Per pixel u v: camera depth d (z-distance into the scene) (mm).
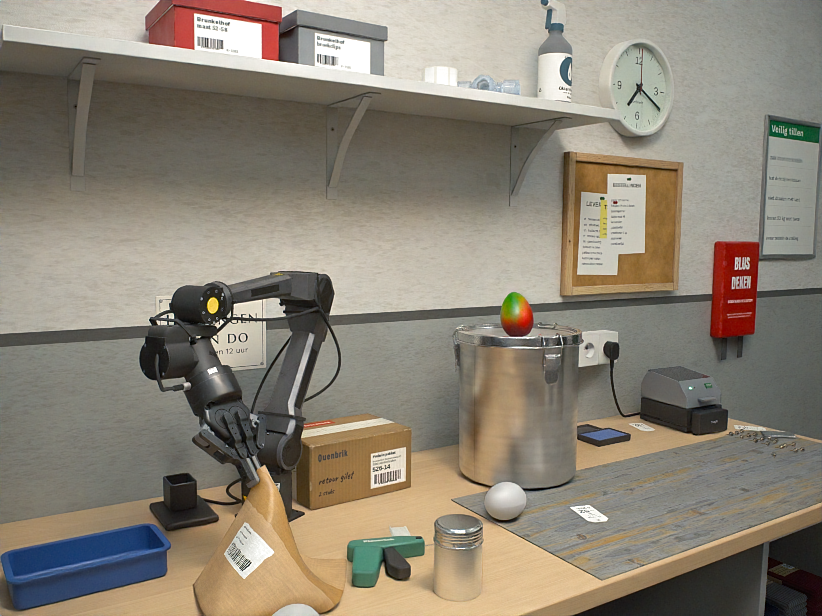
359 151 1529
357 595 1001
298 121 1451
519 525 1243
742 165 2233
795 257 2412
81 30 1227
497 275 1755
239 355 1424
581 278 1887
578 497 1378
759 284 2335
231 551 978
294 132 1448
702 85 2100
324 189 1494
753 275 2246
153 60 1096
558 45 1608
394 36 1549
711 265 2193
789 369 2473
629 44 1868
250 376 1443
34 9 1186
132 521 1245
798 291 2460
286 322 1474
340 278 1531
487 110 1520
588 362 1882
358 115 1392
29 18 1184
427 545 1135
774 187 2322
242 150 1395
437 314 1671
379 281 1582
